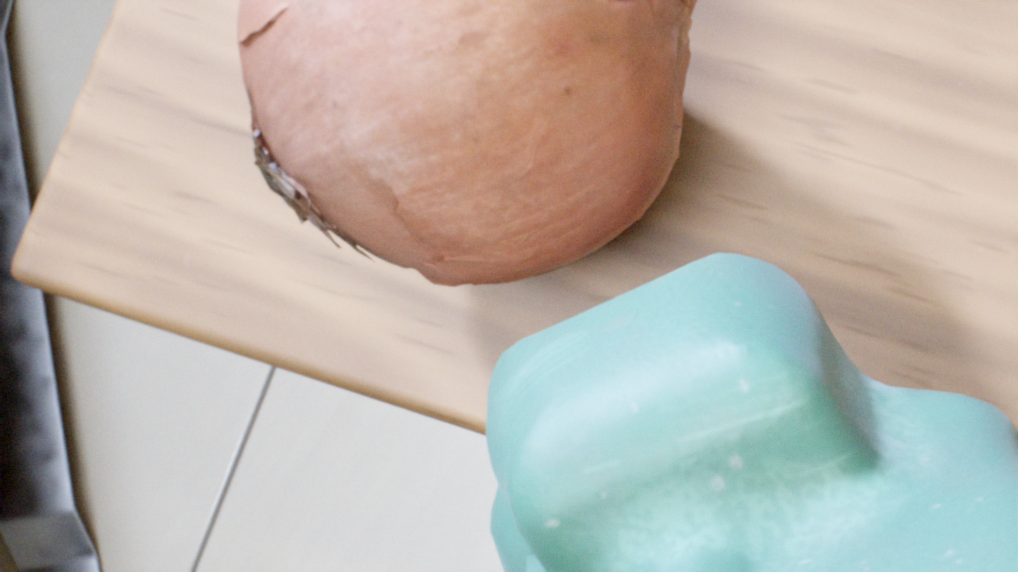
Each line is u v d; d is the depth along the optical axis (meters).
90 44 1.235
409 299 0.312
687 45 0.270
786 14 0.307
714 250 0.305
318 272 0.315
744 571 0.062
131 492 1.204
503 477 0.068
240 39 0.253
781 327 0.068
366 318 0.313
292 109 0.248
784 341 0.067
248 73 0.255
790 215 0.304
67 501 1.178
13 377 1.191
